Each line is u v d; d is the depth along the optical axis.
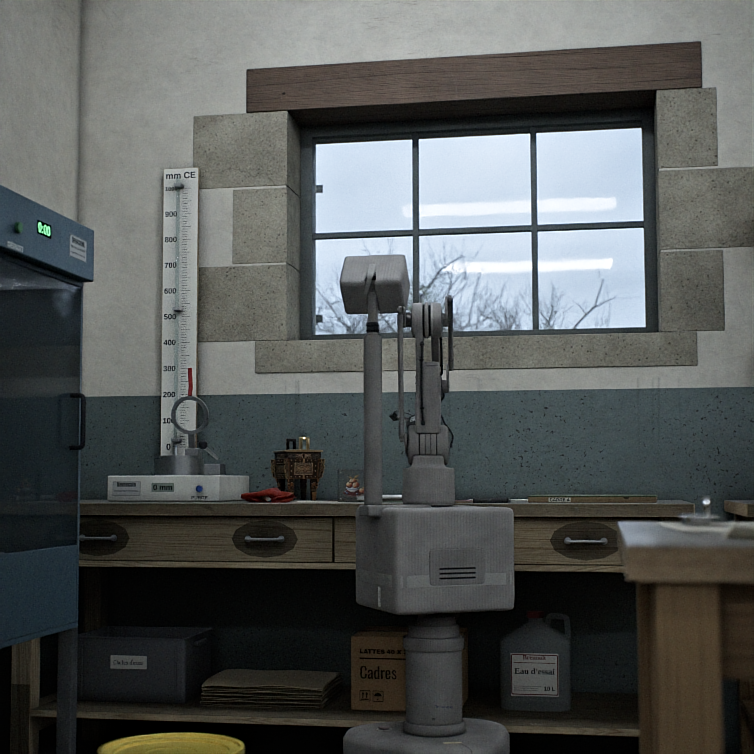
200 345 4.857
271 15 4.911
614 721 3.929
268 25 4.910
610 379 4.568
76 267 3.345
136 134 4.973
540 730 3.855
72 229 3.323
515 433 4.614
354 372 4.740
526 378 4.623
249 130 4.888
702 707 1.379
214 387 4.833
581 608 4.522
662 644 1.392
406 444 3.601
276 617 4.719
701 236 4.548
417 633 3.529
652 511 3.813
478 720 3.721
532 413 4.608
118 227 4.956
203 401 4.836
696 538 1.549
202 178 4.906
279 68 4.880
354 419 4.725
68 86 4.921
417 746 3.368
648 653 2.059
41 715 4.144
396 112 4.897
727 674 1.400
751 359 4.485
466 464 4.637
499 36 4.742
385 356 4.719
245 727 4.707
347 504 3.983
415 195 4.993
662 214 4.579
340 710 4.129
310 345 4.774
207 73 4.940
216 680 4.246
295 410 4.769
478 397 4.648
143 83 4.985
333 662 4.667
